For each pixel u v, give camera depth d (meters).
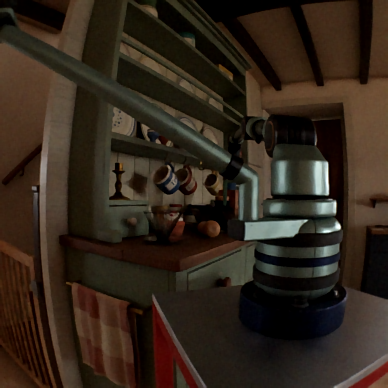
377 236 1.807
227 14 1.296
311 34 1.693
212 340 0.326
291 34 1.741
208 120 1.593
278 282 0.344
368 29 1.335
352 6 1.244
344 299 0.330
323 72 2.302
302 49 1.939
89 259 0.762
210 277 0.745
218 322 0.383
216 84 1.643
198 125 1.590
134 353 0.623
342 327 0.323
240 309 0.391
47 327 0.795
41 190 0.801
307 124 0.411
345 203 2.679
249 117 0.671
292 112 2.827
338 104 2.410
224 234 0.989
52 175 0.805
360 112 2.243
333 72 2.264
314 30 1.632
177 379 0.594
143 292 0.649
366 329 0.300
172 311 0.425
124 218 0.841
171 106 1.341
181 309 0.435
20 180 1.534
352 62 1.992
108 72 0.783
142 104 0.292
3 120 1.401
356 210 2.258
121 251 0.663
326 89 2.420
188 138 0.306
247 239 0.314
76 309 0.712
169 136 0.306
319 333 0.307
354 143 2.281
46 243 0.780
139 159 1.154
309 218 0.347
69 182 0.857
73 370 0.798
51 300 0.774
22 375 1.014
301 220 0.340
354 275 2.223
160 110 0.300
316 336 0.307
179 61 1.337
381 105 2.123
